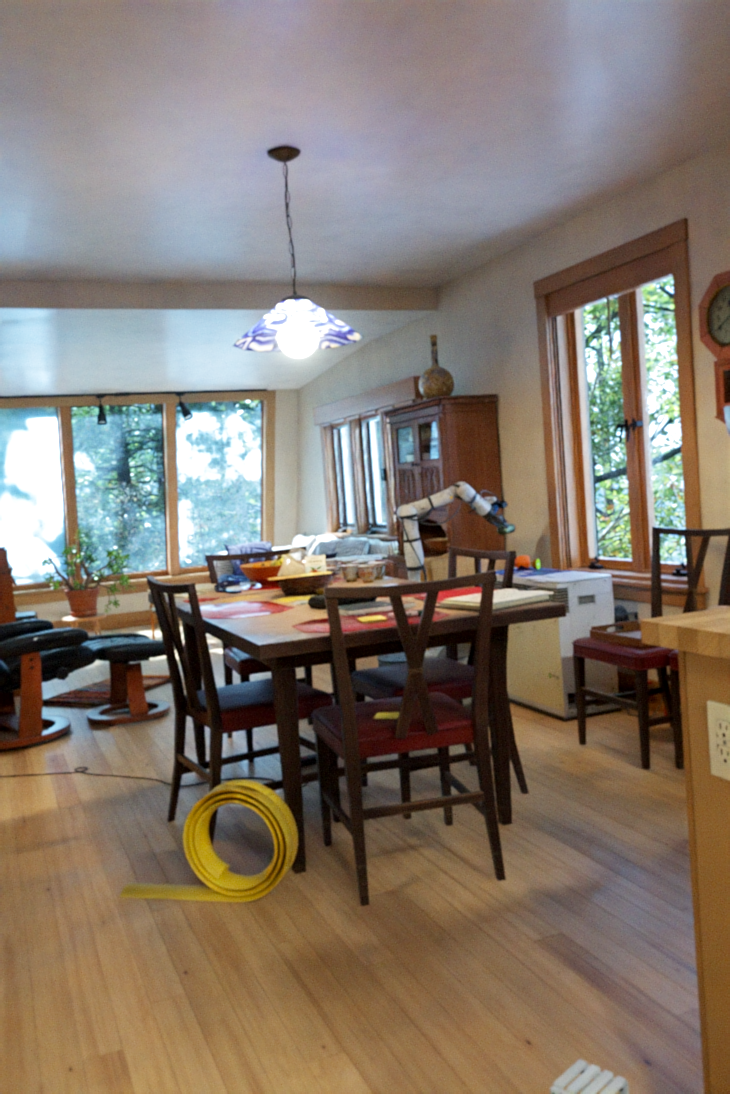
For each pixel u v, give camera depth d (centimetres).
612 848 291.1
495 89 314.8
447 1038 198.5
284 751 285.5
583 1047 192.2
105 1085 191.4
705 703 145.3
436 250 525.7
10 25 251.8
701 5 268.5
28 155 343.4
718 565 407.6
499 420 565.5
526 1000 210.6
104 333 622.3
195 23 257.2
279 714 284.8
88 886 291.5
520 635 473.9
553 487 515.7
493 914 252.9
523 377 536.9
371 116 329.7
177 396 860.2
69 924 266.0
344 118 329.7
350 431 785.3
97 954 247.1
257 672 411.0
